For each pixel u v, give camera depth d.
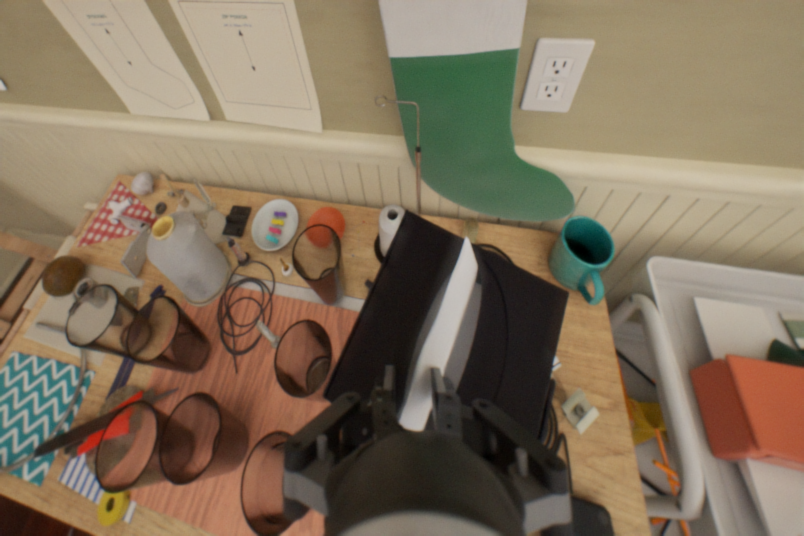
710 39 0.422
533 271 0.689
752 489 0.488
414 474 0.111
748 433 0.476
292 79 0.616
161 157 0.912
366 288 0.716
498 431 0.180
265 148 0.757
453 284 0.261
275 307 0.718
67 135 0.940
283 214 0.826
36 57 0.734
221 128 0.736
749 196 0.558
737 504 0.504
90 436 0.621
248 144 0.733
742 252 0.676
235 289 0.750
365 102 0.618
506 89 0.469
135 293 0.777
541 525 0.146
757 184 0.523
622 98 0.502
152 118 0.783
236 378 0.655
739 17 0.399
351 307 0.700
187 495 0.571
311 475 0.162
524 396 0.247
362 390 0.271
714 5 0.396
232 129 0.730
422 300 0.296
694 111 0.492
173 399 0.651
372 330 0.292
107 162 1.000
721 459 0.531
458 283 0.268
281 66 0.600
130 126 0.790
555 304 0.272
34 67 0.760
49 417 0.665
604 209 0.676
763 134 0.493
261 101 0.675
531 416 0.241
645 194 0.625
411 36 0.440
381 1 0.419
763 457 0.475
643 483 0.736
